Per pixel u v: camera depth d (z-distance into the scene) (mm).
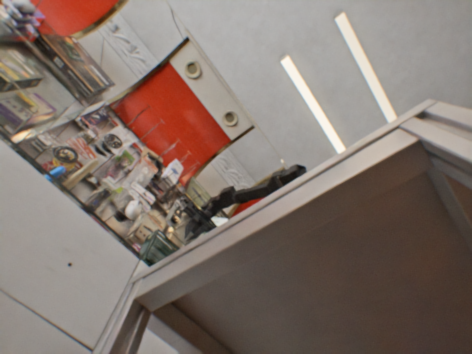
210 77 1781
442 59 2134
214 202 960
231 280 387
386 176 249
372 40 2112
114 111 1596
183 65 1761
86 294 438
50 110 1066
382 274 356
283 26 2122
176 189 1638
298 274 370
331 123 2444
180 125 1895
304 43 2164
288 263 362
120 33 2210
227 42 2212
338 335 424
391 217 313
